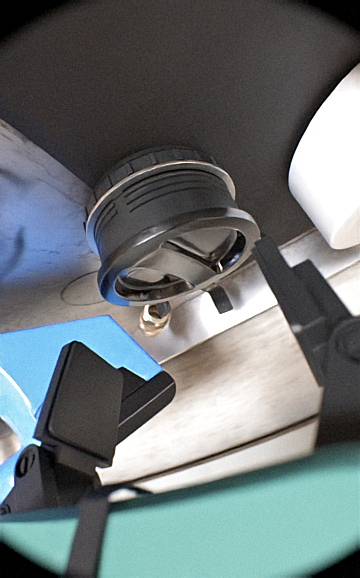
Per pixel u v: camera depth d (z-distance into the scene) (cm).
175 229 10.2
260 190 19.7
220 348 38.0
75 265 18.9
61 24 6.6
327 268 32.1
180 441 37.8
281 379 34.4
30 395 17.0
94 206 12.0
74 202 13.8
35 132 9.4
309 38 9.9
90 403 9.7
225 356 37.5
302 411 32.7
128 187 11.6
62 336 19.2
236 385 36.3
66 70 7.9
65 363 9.8
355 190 13.2
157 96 10.2
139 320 32.8
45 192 12.4
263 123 13.8
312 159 15.0
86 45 7.5
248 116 13.0
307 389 33.0
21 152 10.1
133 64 8.7
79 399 9.3
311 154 14.9
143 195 11.3
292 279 6.5
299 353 34.1
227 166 15.9
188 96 10.8
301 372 33.6
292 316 5.9
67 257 17.7
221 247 15.4
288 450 29.6
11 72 7.2
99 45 7.7
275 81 11.6
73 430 8.4
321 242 32.8
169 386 19.9
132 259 11.1
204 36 8.7
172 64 9.3
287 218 26.0
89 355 10.8
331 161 13.9
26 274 17.4
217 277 17.4
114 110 10.0
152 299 16.9
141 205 11.2
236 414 35.7
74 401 9.1
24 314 22.0
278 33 9.4
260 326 36.5
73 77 8.2
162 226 10.1
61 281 20.0
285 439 29.9
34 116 8.8
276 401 34.1
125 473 40.0
